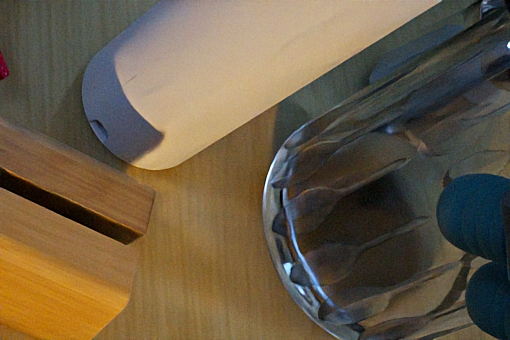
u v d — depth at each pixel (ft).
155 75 1.362
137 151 1.453
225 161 1.571
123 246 1.317
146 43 1.369
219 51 1.288
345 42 1.228
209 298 1.494
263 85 1.306
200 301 1.486
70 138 1.460
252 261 1.545
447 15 1.883
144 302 1.444
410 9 1.177
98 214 1.316
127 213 1.332
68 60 1.492
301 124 1.657
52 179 1.296
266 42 1.249
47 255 1.265
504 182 0.605
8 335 1.339
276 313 1.539
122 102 1.414
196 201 1.528
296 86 1.320
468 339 1.697
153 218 1.487
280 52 1.253
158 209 1.495
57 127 1.455
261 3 1.226
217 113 1.362
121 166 1.486
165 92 1.364
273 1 1.215
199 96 1.343
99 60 1.458
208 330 1.479
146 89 1.380
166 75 1.351
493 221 0.587
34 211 1.273
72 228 1.291
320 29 1.212
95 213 1.316
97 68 1.454
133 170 1.493
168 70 1.346
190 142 1.426
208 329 1.479
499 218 0.584
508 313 0.627
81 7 1.527
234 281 1.521
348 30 1.207
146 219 1.343
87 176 1.320
